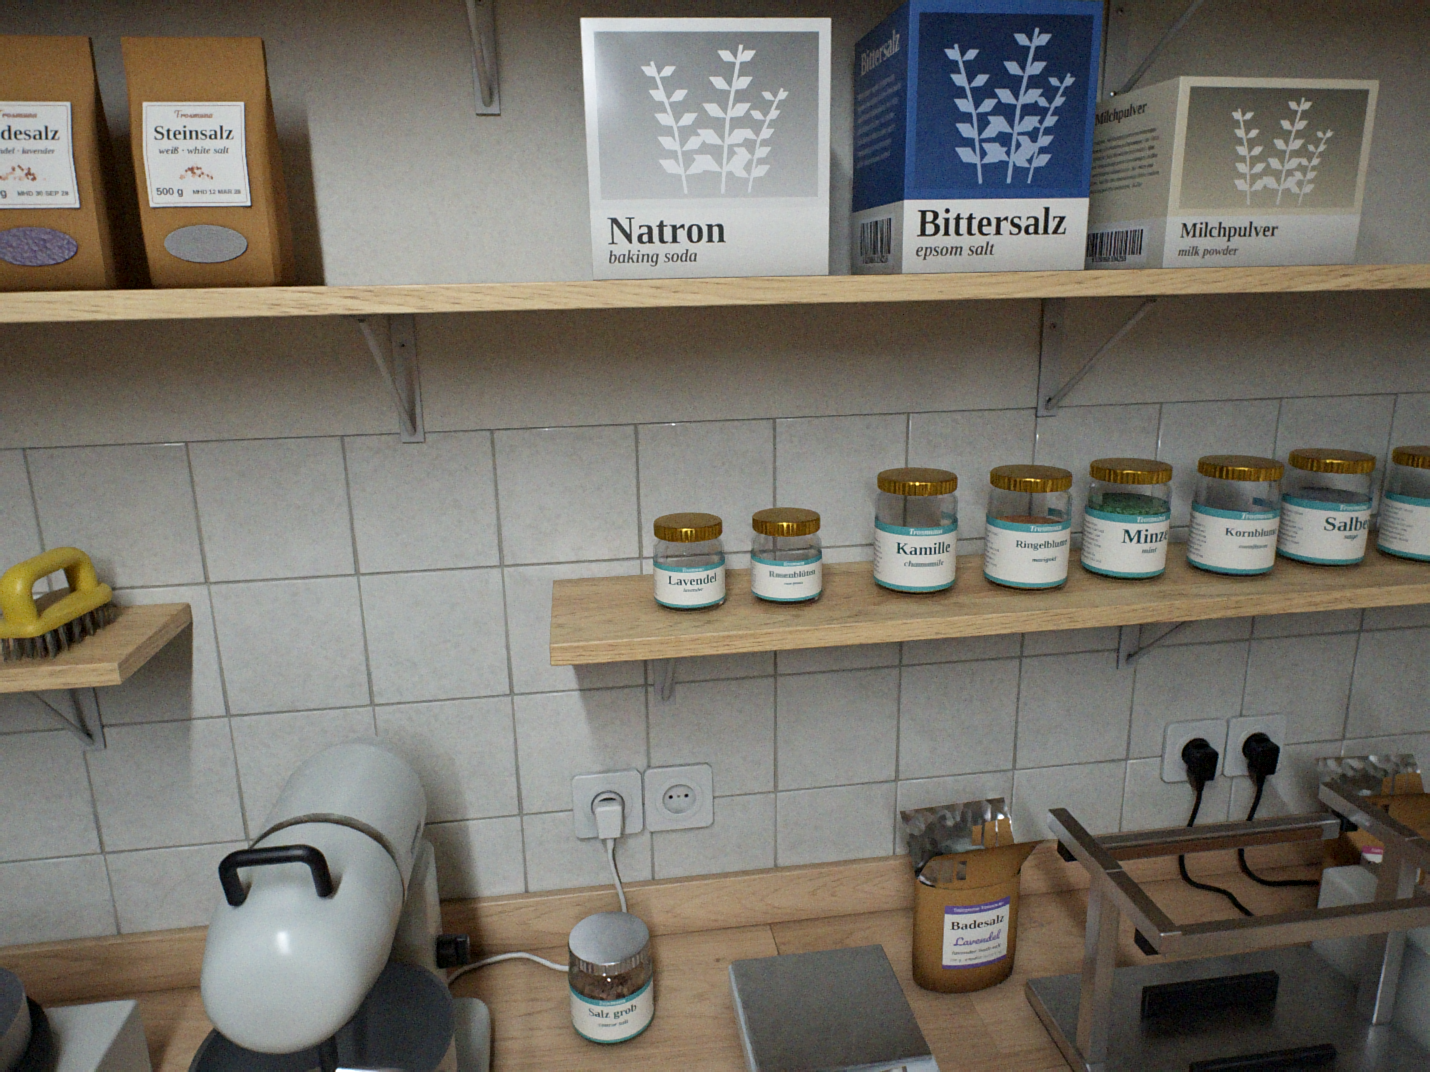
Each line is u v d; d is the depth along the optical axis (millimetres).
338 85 922
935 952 1063
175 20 891
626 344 1019
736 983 1041
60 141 774
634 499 1061
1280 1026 982
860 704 1162
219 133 788
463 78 936
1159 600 960
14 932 1083
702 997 1079
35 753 1037
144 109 784
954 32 801
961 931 1053
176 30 893
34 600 916
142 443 978
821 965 1060
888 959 1133
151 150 782
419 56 926
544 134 958
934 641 1155
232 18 897
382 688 1073
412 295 750
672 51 767
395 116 936
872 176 911
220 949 657
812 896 1198
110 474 979
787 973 1049
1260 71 1043
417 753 1098
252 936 654
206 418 979
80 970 1086
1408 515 1054
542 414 1025
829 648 1138
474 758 1109
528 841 1144
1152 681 1211
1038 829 1241
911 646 1152
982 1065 979
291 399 986
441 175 954
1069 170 843
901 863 1205
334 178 941
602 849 1161
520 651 1086
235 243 801
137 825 1072
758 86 779
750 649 905
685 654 897
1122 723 1220
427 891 923
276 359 974
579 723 1117
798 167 797
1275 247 882
